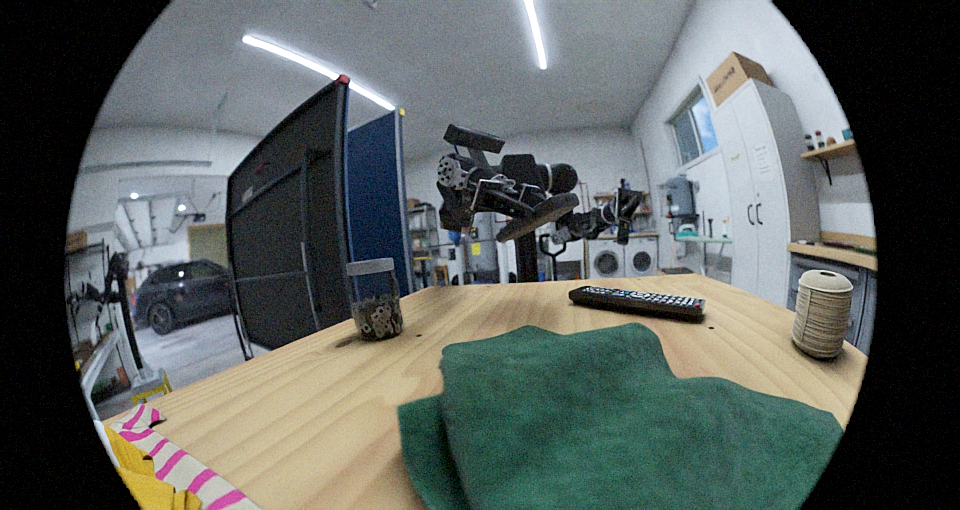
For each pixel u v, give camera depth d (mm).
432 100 2962
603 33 1474
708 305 248
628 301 287
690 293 316
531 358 116
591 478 60
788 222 487
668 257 3084
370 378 202
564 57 2018
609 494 51
